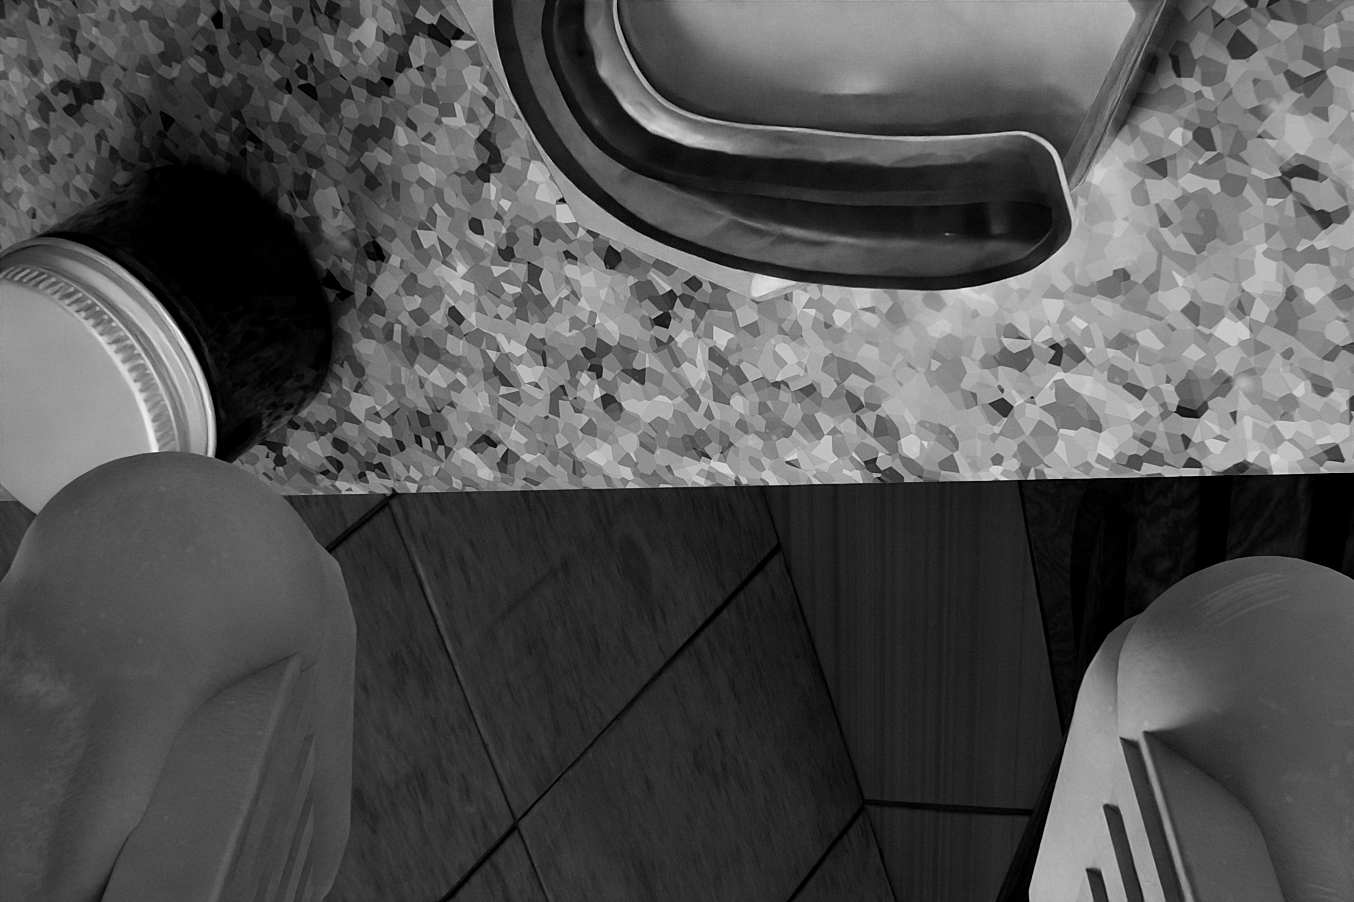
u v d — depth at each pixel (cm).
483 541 124.1
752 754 144.5
